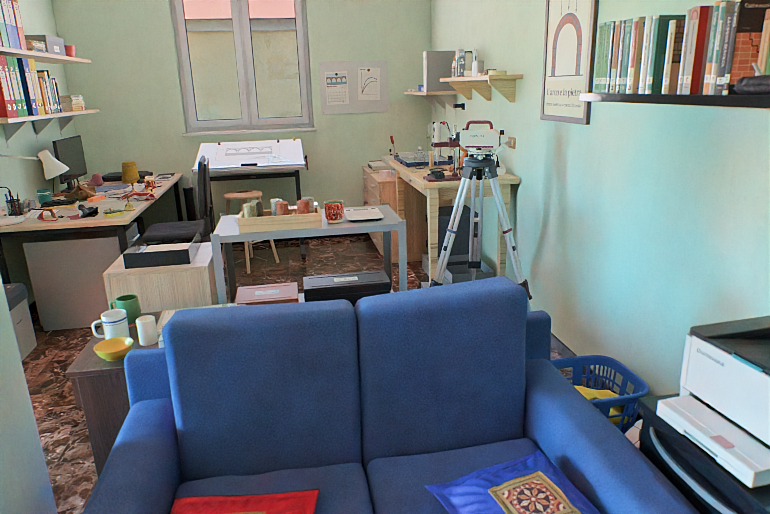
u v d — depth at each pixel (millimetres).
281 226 2305
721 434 1221
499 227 3644
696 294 2054
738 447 1177
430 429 1718
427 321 1648
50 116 3821
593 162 2679
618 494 1316
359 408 1694
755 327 1354
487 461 1626
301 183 5543
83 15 4824
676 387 2205
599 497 1375
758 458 1141
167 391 1749
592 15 2546
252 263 4974
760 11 1461
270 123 5404
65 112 4093
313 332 1610
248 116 5354
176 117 5178
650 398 1453
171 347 1541
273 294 2542
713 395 1303
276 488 1534
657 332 2297
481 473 1501
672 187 2139
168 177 4951
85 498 2140
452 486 1445
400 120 5534
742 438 1205
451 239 2861
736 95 1402
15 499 1368
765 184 1719
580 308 2912
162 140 5213
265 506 1365
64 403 2806
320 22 5159
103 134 5113
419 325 1646
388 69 5379
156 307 2283
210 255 2411
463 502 1391
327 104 5362
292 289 2598
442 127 5218
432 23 5282
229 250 2667
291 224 2310
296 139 5345
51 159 3449
